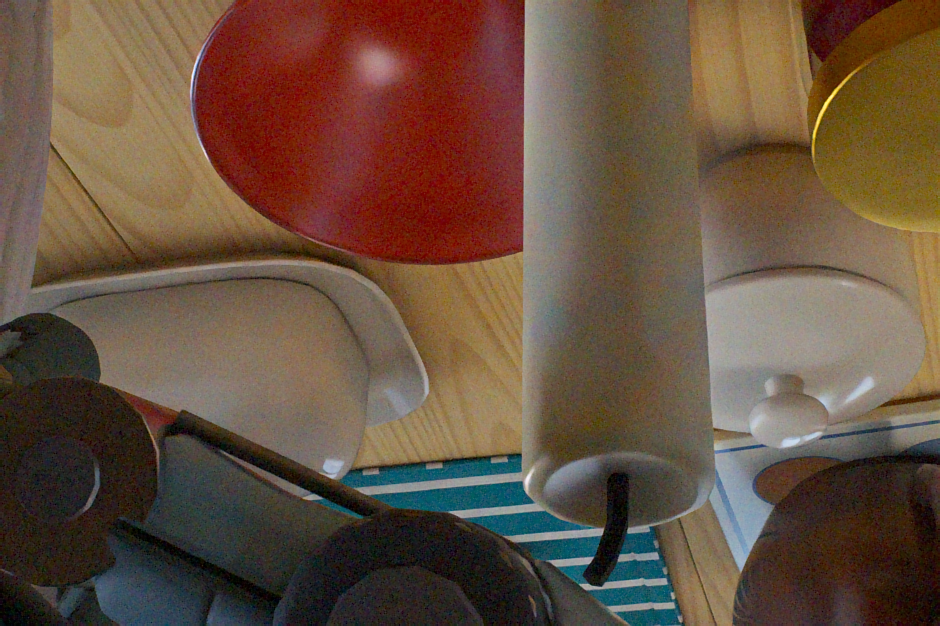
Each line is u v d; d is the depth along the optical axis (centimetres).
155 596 12.5
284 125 42.5
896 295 44.4
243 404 52.1
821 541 59.4
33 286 55.1
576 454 14.5
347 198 43.9
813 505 61.6
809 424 45.1
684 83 17.6
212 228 53.2
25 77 27.6
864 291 43.9
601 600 77.5
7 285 25.2
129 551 12.5
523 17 41.7
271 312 53.4
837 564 58.4
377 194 44.2
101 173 50.9
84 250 54.5
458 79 43.9
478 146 44.0
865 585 57.5
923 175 35.2
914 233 52.3
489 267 54.7
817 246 44.2
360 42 43.1
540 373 15.3
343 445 55.5
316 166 43.4
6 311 25.1
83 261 55.1
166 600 12.5
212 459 13.1
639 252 15.6
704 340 15.7
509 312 57.0
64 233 53.7
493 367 60.2
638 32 17.5
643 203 16.0
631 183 16.1
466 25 42.9
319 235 43.5
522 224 43.5
